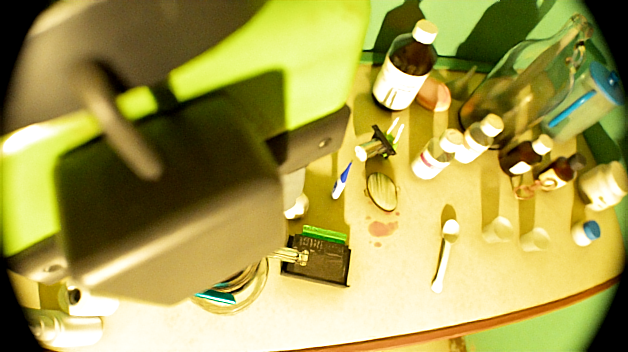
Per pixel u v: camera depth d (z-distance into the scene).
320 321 0.380
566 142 0.595
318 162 0.486
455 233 0.456
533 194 0.476
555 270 0.455
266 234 0.051
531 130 0.592
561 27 0.567
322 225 0.439
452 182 0.504
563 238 0.485
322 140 0.081
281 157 0.076
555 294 0.436
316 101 0.062
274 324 0.371
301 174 0.108
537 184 0.455
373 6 0.519
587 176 0.523
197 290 0.058
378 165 0.498
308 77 0.055
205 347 0.348
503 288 0.431
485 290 0.426
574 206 0.521
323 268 0.378
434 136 0.543
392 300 0.404
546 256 0.465
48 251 0.054
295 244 0.387
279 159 0.076
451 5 0.523
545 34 0.590
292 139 0.072
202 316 0.363
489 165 0.532
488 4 0.520
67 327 0.265
